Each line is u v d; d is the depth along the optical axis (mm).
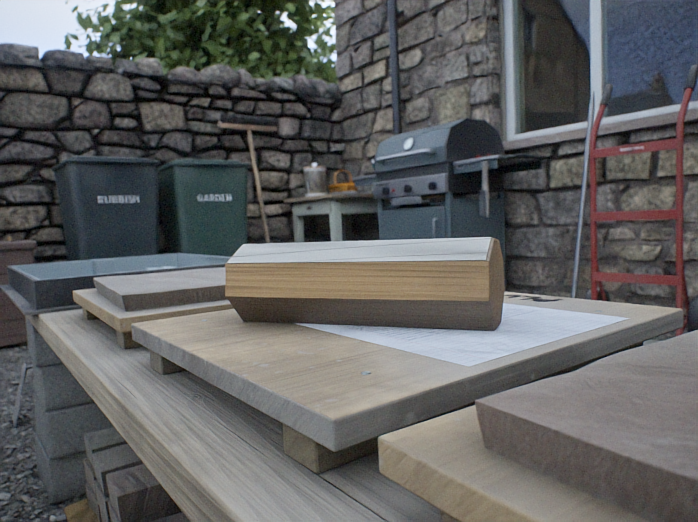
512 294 636
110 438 1082
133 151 3655
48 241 3418
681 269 2172
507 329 446
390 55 3874
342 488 281
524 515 175
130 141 3633
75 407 1164
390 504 264
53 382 1147
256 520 255
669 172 2536
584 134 2819
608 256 2829
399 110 3890
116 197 2990
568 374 251
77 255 2980
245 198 3436
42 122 3323
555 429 190
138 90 3704
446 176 2886
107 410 502
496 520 185
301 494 277
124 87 3582
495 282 440
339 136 4616
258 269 500
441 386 309
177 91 3812
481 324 439
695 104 2539
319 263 474
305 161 4416
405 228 3199
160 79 3737
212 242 3342
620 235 2744
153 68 3690
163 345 474
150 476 909
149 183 3094
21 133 3306
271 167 4249
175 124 3786
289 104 4319
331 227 3801
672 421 191
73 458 1169
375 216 4378
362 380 325
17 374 2243
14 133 3239
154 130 3731
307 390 310
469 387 323
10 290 1312
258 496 277
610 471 174
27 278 1043
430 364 353
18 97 3254
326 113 4546
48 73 3336
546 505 178
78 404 1177
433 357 369
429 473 213
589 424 191
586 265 2925
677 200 2158
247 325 518
